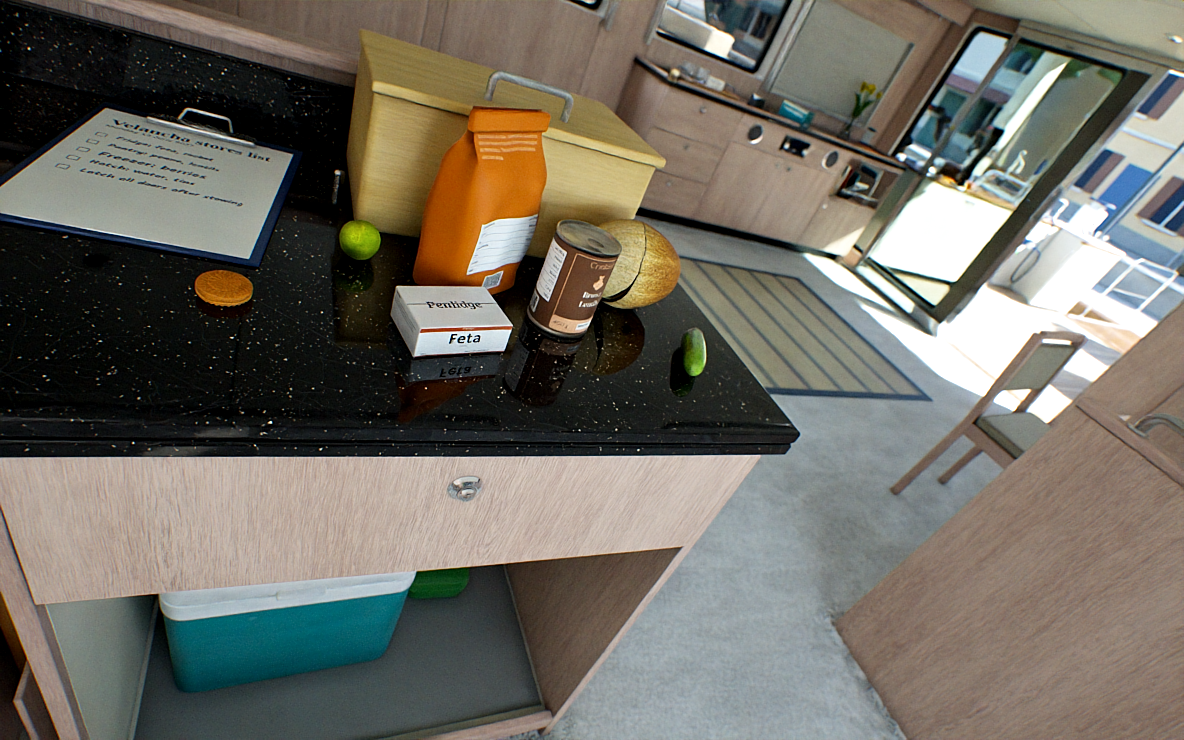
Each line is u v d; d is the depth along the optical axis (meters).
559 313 0.647
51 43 0.687
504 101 0.705
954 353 4.093
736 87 4.040
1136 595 1.104
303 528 0.539
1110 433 1.152
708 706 1.369
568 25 3.442
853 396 2.950
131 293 0.484
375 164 0.650
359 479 0.520
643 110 3.583
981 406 2.092
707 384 0.697
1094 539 1.165
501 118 0.558
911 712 1.474
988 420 2.079
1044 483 1.247
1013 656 1.280
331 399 0.470
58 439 0.386
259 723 0.987
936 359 3.862
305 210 0.689
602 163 0.737
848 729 1.449
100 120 0.678
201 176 0.658
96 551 0.477
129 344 0.442
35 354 0.406
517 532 0.656
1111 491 1.145
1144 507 1.100
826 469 2.344
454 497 0.570
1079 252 5.889
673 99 3.427
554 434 0.541
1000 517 1.319
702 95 3.447
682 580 1.641
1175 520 1.061
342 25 3.091
